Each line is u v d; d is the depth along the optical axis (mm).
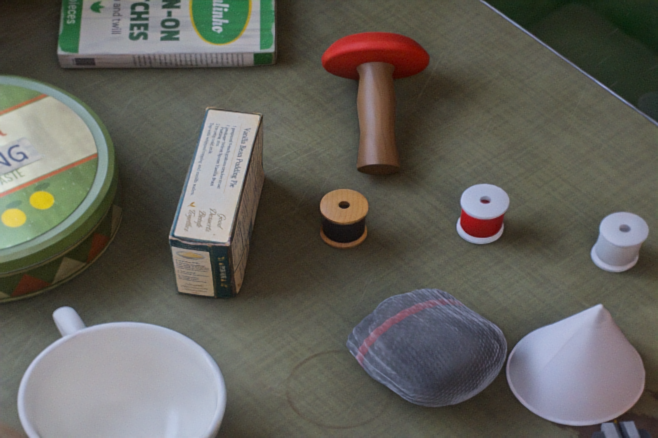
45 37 1163
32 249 991
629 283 1055
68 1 1155
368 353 976
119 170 1100
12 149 1031
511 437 994
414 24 1171
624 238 1024
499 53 1157
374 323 978
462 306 1002
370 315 983
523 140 1116
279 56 1154
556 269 1060
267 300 1046
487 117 1126
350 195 1040
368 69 1100
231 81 1142
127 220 1078
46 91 1057
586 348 950
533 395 996
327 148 1111
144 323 1036
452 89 1139
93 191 1014
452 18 1174
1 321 1036
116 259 1062
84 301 1044
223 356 1024
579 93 1138
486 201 1045
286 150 1110
